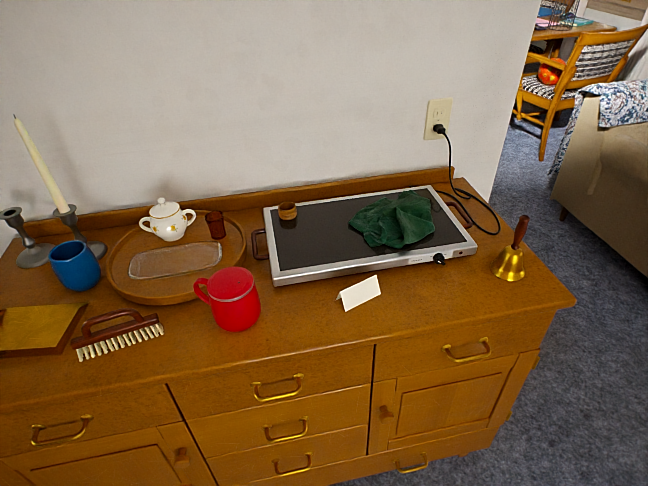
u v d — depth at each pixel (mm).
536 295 830
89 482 907
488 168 1230
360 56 952
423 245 900
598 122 1952
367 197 1059
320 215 1002
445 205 1021
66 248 872
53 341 776
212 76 915
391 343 804
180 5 820
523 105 3812
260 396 776
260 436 929
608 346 1716
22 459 800
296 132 1037
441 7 920
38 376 718
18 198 1000
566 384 1587
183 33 851
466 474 1346
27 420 728
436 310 807
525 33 995
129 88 896
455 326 790
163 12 822
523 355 938
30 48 815
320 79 966
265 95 964
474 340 857
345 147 1091
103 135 947
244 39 881
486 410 1084
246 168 1071
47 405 696
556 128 3398
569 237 2284
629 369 1629
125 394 738
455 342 847
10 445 764
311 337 766
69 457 829
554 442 1417
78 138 940
